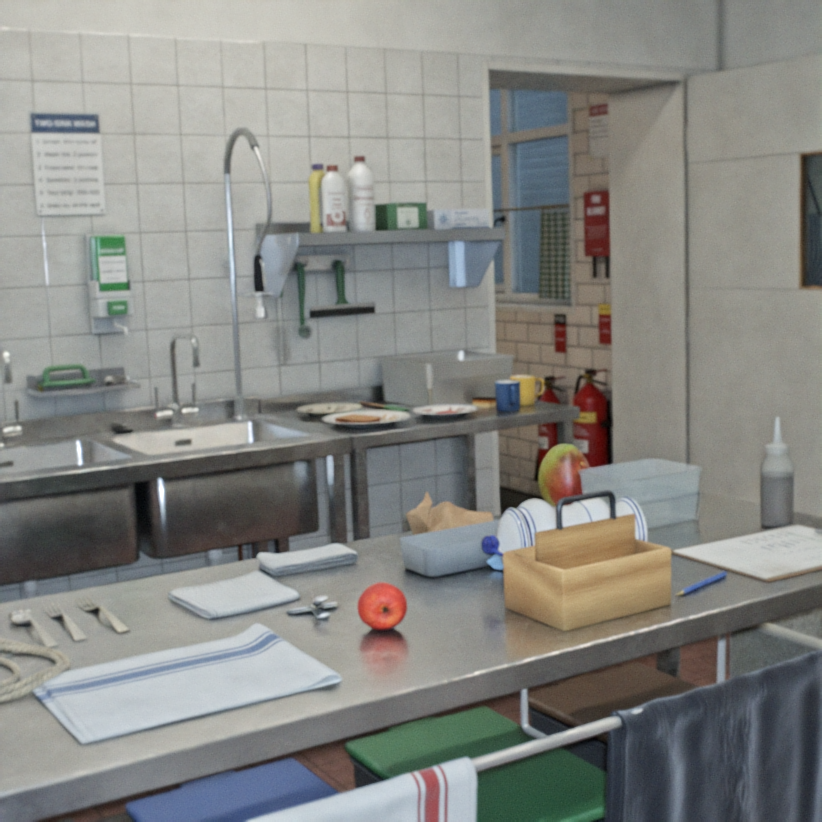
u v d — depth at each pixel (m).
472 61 4.258
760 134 4.502
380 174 4.111
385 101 4.092
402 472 4.278
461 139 4.267
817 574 1.863
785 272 4.476
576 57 4.496
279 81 3.882
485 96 4.300
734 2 4.787
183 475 3.160
